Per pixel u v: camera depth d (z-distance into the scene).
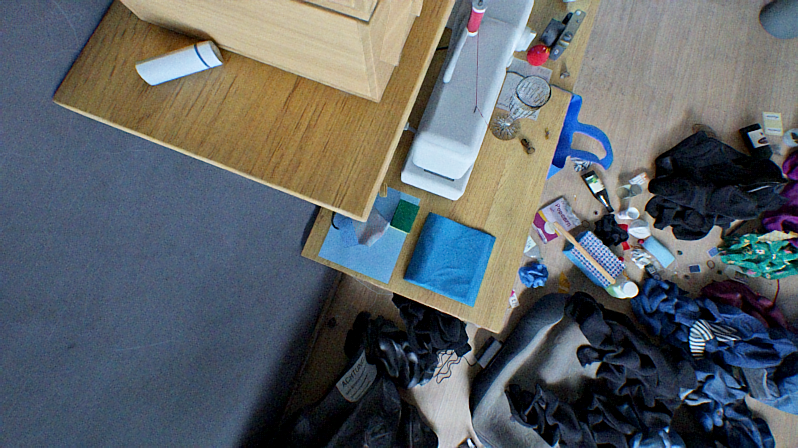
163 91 0.176
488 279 0.674
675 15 1.641
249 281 0.521
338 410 1.062
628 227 1.436
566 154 1.170
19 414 0.225
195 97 0.176
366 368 1.223
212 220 0.363
